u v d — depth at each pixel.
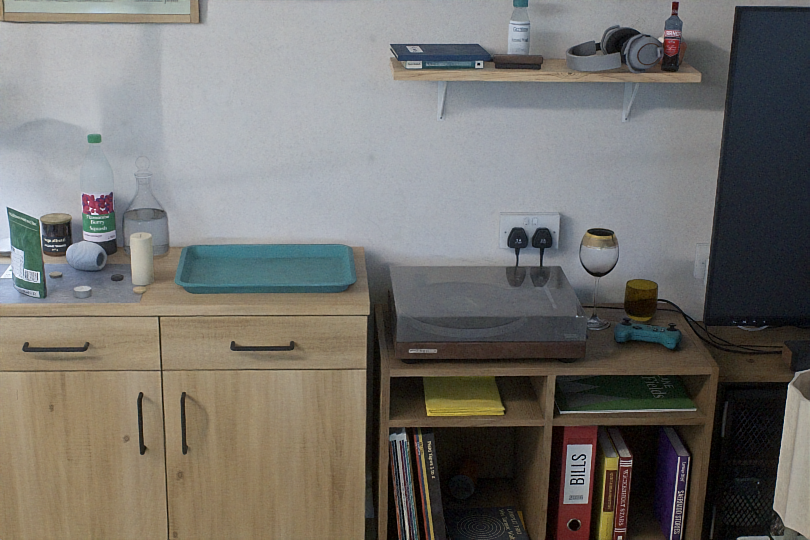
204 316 2.846
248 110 3.126
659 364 2.936
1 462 2.930
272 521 3.022
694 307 3.368
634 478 3.374
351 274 2.949
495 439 3.393
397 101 3.141
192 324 2.849
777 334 3.281
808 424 2.552
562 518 3.084
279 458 2.970
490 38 3.105
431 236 3.260
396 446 2.975
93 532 3.003
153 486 2.973
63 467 2.943
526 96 3.157
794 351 3.034
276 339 2.873
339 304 2.855
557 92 3.158
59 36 3.041
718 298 3.116
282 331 2.868
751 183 3.025
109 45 3.055
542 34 3.110
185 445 2.905
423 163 3.196
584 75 2.975
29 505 2.970
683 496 3.091
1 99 3.081
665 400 3.036
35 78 3.069
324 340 2.881
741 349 3.184
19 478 2.946
